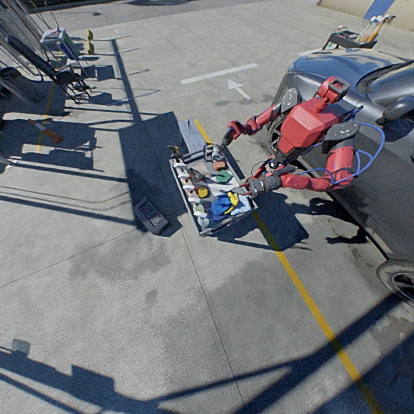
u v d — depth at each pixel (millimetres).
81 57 3714
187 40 4683
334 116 539
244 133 835
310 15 5876
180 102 2900
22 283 1430
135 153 2250
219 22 5618
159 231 1561
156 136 2425
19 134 2575
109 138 2439
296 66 1396
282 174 509
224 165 1029
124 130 2528
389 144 940
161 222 1552
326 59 1306
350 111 556
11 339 1224
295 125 625
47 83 3512
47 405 1040
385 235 1186
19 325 1269
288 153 763
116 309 1314
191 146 1605
